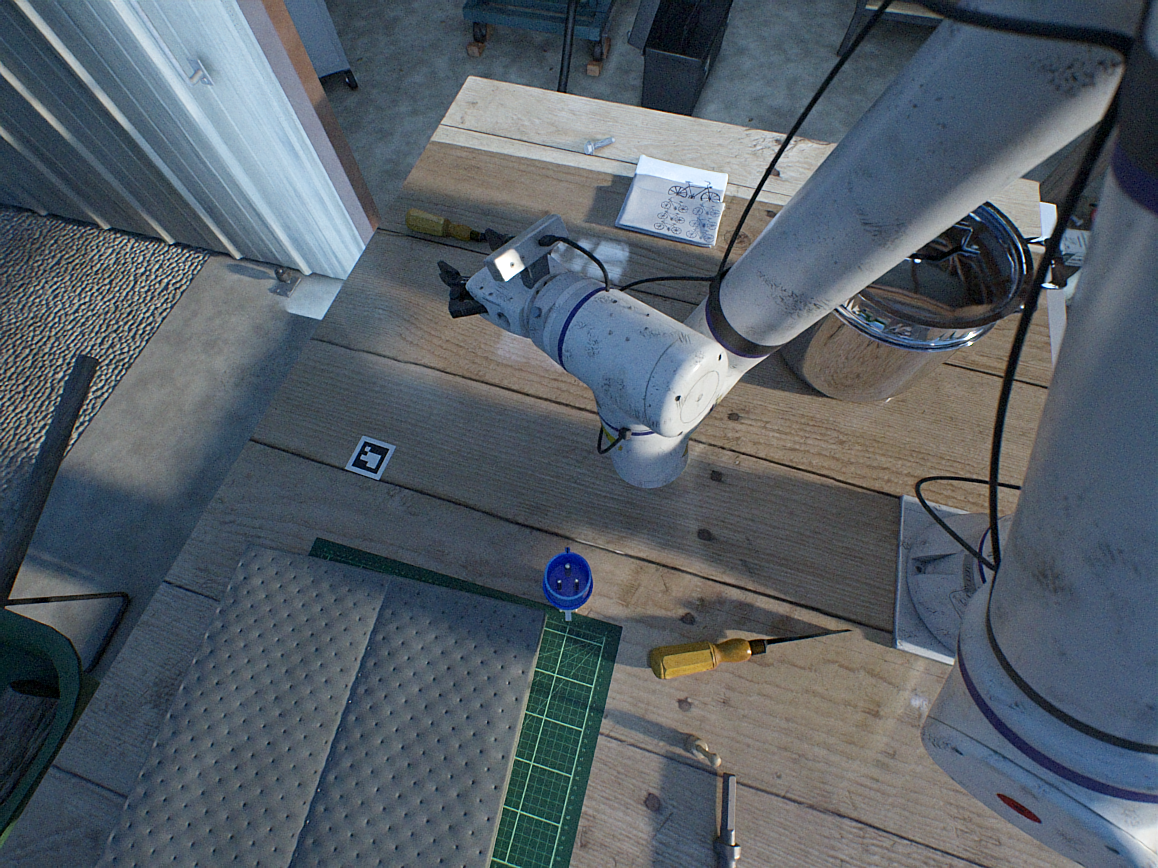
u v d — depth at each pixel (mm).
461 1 2772
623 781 611
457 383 832
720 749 623
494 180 1017
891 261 381
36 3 1238
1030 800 400
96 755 628
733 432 792
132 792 559
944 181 305
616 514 742
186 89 1350
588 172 1023
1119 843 359
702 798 603
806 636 638
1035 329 862
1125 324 169
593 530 733
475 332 872
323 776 565
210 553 726
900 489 752
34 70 1437
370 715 585
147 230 2047
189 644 678
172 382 1834
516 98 1117
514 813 597
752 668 659
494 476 767
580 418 805
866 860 578
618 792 607
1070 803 369
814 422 797
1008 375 279
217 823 545
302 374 843
